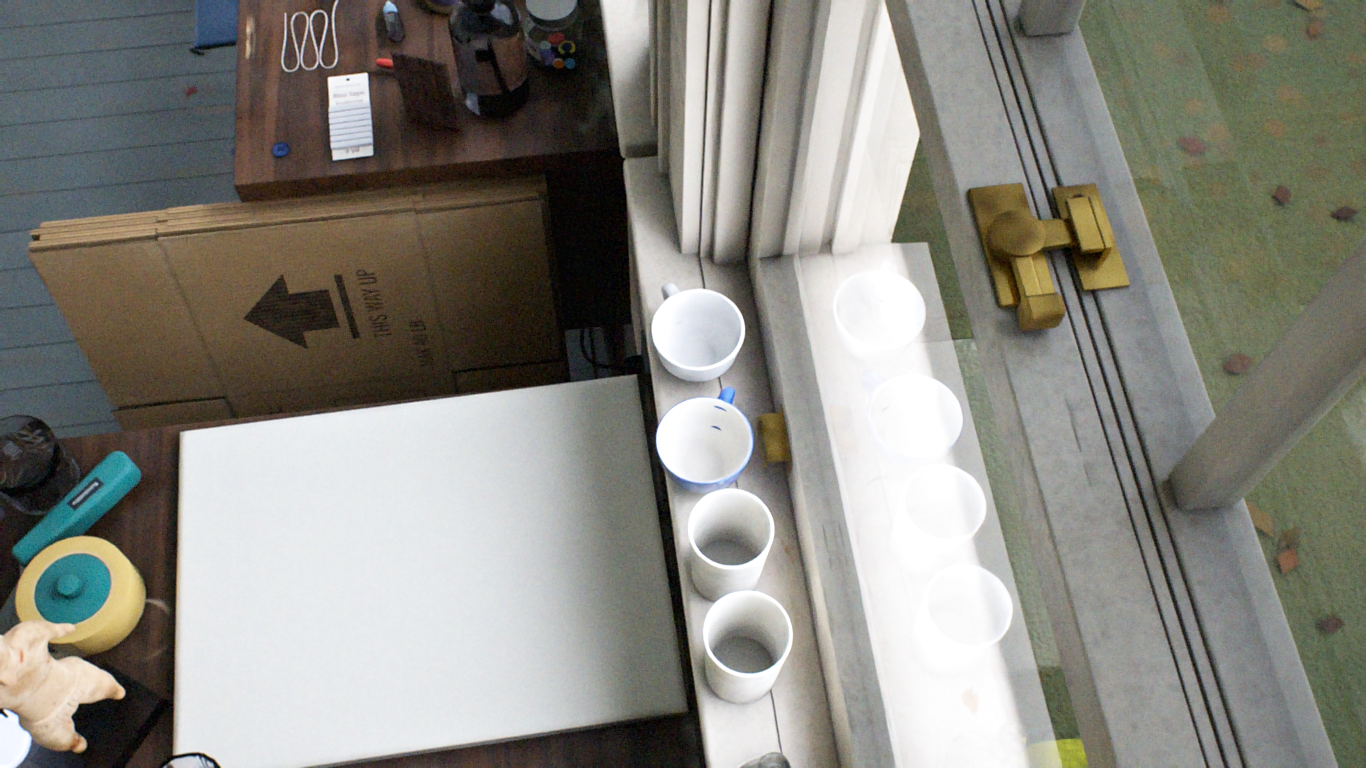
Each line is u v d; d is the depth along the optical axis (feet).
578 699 4.464
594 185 5.774
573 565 4.678
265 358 6.089
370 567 4.670
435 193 5.583
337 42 5.741
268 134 5.516
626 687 4.483
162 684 4.539
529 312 6.088
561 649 4.541
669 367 4.264
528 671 4.506
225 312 5.837
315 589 4.633
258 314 5.873
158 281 5.651
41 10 9.071
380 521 4.749
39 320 7.970
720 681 3.748
